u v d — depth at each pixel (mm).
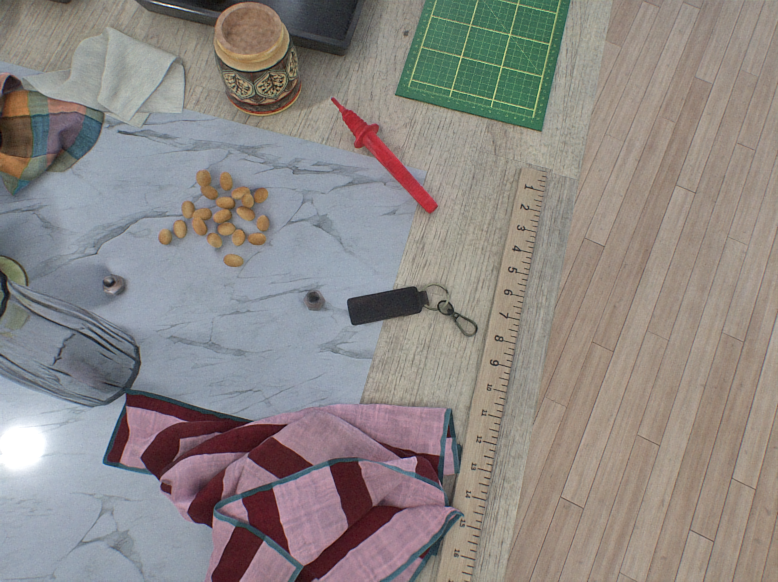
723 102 1657
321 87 670
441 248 608
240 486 495
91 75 650
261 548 484
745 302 1456
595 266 1476
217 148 638
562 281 1460
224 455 511
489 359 564
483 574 506
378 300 581
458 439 544
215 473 509
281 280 589
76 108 627
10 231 598
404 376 562
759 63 1707
